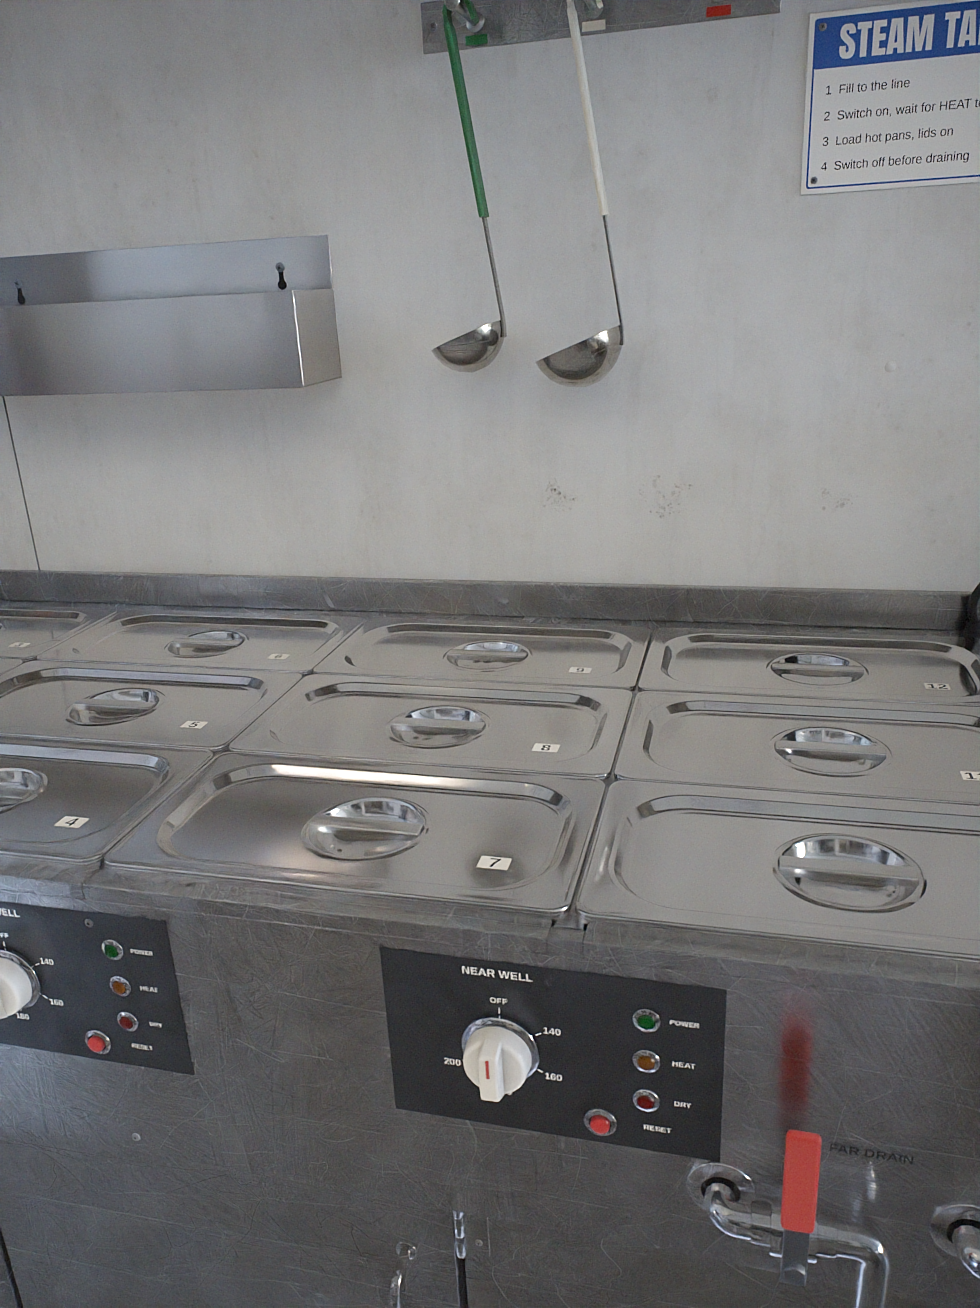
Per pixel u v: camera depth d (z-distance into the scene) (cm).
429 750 83.8
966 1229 57.5
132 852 69.2
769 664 97.8
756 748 81.1
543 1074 62.5
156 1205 85.5
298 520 120.6
